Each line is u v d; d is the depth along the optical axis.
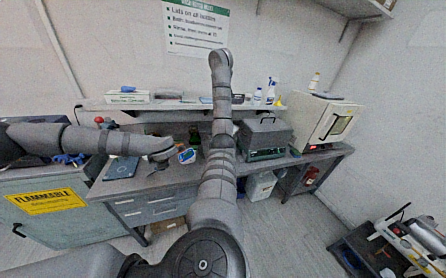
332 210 1.600
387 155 1.100
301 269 1.087
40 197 0.632
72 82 0.731
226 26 0.843
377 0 0.809
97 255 0.110
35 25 0.564
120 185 0.646
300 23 0.981
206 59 0.921
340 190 1.504
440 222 0.843
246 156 0.909
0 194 0.550
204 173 0.317
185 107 0.812
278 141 0.920
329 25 1.061
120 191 0.618
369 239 1.054
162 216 0.858
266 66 1.097
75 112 0.832
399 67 0.970
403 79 0.960
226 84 0.453
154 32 0.746
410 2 0.854
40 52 0.623
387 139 1.090
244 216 1.439
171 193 0.753
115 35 0.695
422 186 0.921
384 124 1.099
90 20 0.628
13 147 0.226
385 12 0.856
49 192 0.635
